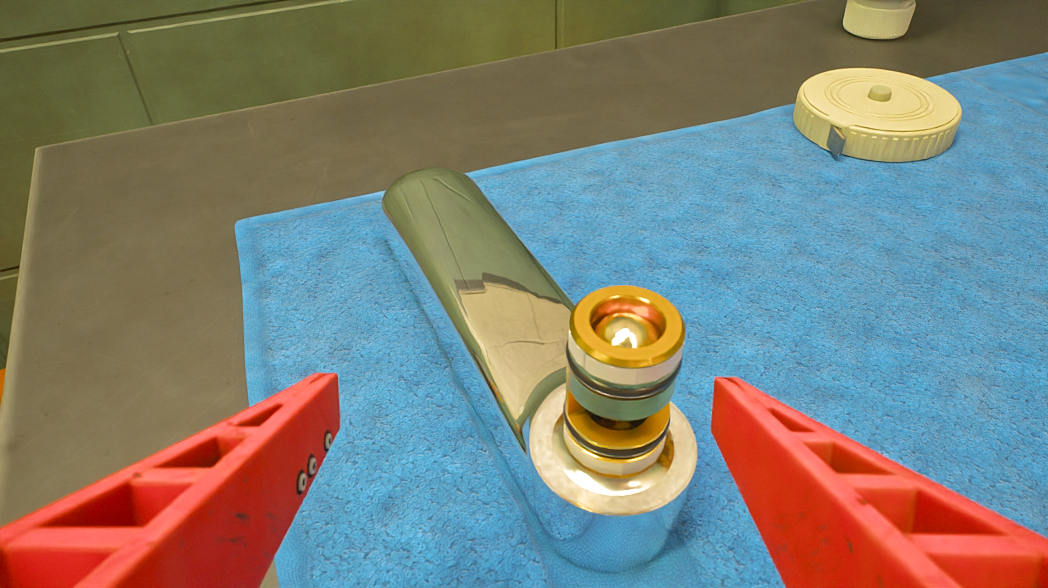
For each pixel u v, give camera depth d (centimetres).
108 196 31.0
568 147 33.6
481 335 19.6
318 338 23.3
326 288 25.3
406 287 25.2
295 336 23.4
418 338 23.2
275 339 23.4
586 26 99.2
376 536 17.9
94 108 80.5
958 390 21.2
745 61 40.7
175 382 22.7
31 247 28.3
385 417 20.7
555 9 95.9
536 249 26.8
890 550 6.7
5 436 21.2
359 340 23.2
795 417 10.6
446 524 18.1
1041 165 30.7
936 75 38.8
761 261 26.0
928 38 42.7
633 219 28.2
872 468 8.9
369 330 23.6
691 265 25.9
